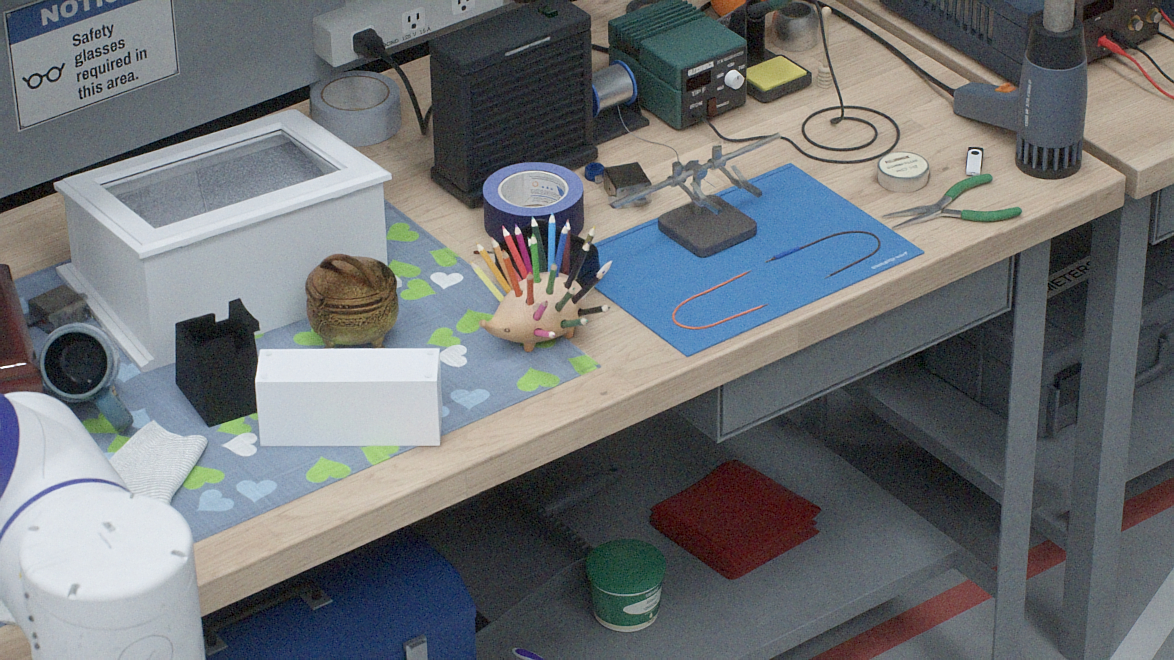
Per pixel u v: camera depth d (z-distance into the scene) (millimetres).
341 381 3718
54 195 4201
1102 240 4392
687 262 4049
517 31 4105
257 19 4212
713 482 4748
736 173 4058
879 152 4247
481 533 4708
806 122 4304
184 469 3714
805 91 4370
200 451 3744
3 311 3826
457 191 4163
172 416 3819
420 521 4725
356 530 3679
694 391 3901
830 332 3996
